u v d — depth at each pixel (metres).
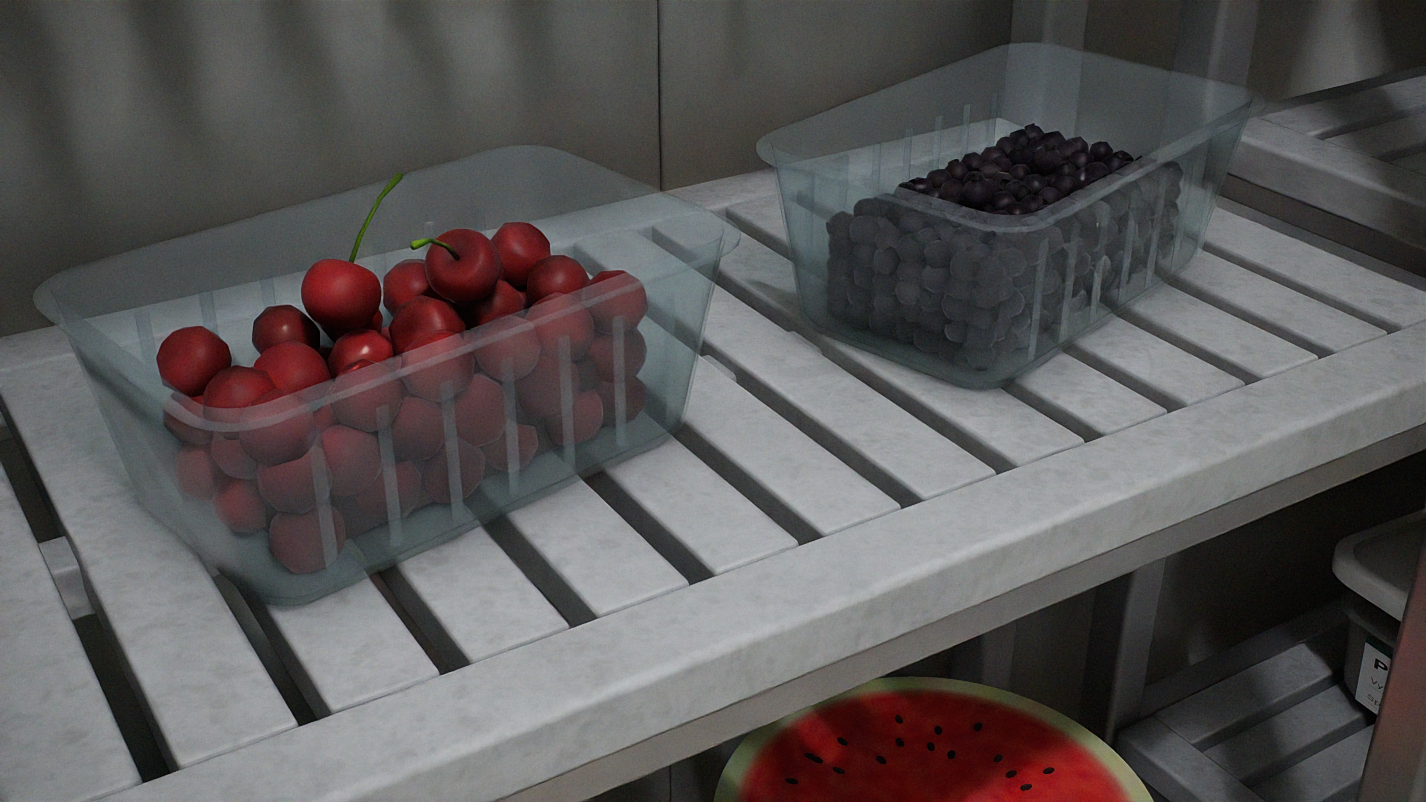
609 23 0.693
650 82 0.717
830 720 0.796
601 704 0.391
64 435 0.501
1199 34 0.758
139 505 0.465
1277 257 0.628
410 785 0.368
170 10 0.591
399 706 0.385
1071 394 0.527
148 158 0.609
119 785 0.362
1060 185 0.580
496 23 0.664
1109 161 0.603
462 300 0.460
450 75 0.663
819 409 0.518
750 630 0.413
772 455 0.492
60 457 0.489
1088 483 0.477
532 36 0.675
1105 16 0.854
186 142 0.615
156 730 0.387
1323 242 0.662
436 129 0.669
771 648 0.416
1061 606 1.061
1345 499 1.202
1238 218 0.664
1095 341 0.562
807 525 0.461
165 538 0.450
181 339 0.441
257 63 0.617
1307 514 1.182
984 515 0.461
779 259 0.626
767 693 0.424
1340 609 1.072
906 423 0.510
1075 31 0.752
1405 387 0.535
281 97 0.628
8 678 0.395
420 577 0.433
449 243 0.458
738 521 0.458
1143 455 0.492
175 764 0.371
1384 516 1.245
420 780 0.369
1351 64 0.986
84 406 0.518
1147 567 0.902
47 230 0.600
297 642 0.408
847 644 0.432
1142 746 0.938
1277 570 1.192
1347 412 0.521
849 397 0.525
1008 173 0.588
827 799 0.746
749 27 0.733
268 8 0.610
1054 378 0.537
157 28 0.591
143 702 0.396
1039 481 0.478
